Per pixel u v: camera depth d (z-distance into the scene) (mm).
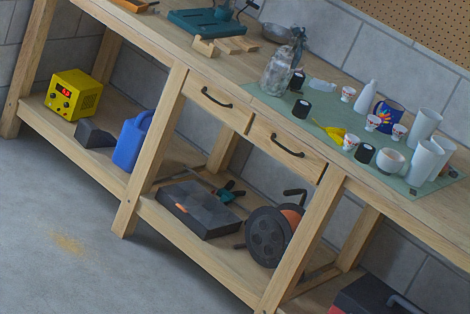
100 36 4485
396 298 3075
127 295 3492
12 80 4159
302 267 3220
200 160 4111
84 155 3917
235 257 3493
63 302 3353
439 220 2696
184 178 3964
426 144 2848
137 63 4419
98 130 3885
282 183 3916
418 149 2809
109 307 3399
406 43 3387
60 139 4012
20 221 3728
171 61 3476
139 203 3725
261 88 3181
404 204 2774
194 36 3470
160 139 3563
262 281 3399
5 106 4226
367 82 3537
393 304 3121
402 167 2841
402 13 3353
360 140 3049
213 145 4161
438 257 3432
